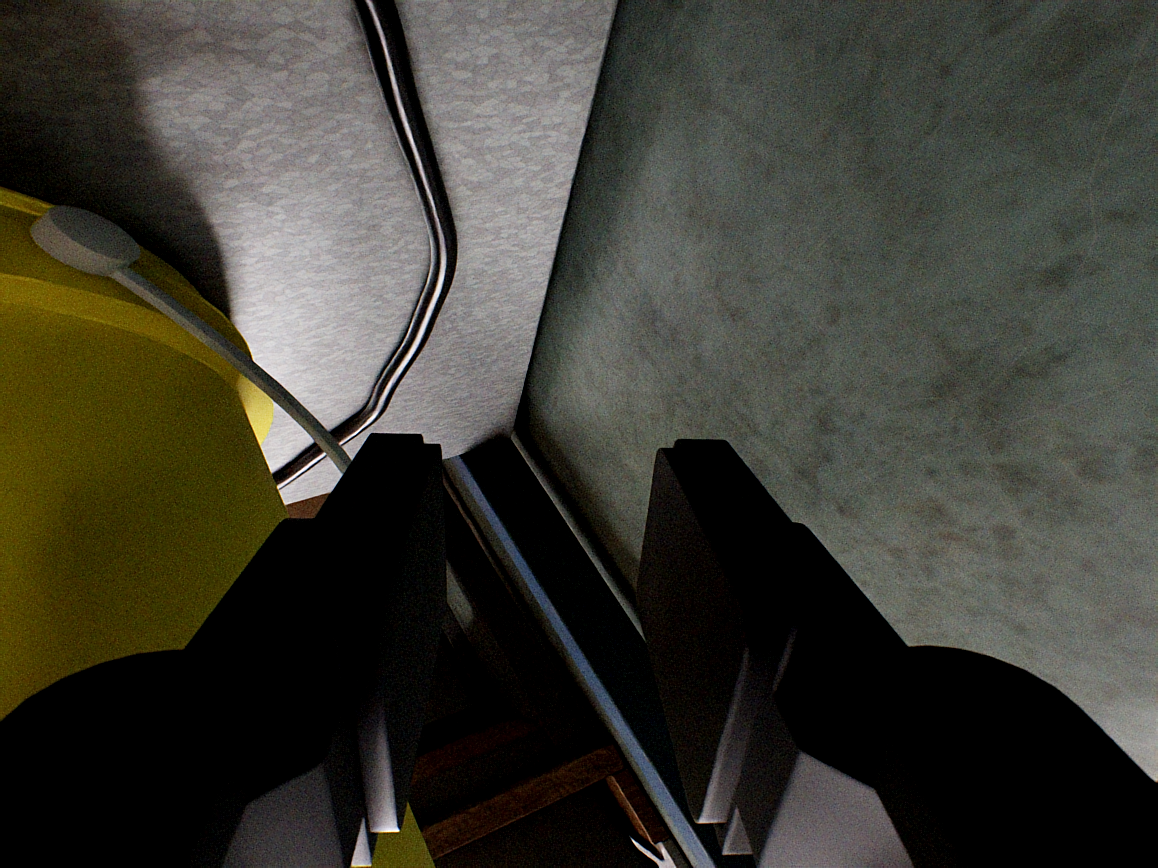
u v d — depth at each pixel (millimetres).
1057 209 111
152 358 152
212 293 201
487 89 169
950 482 156
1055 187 109
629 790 645
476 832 609
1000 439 139
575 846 661
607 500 363
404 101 155
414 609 61
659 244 212
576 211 248
